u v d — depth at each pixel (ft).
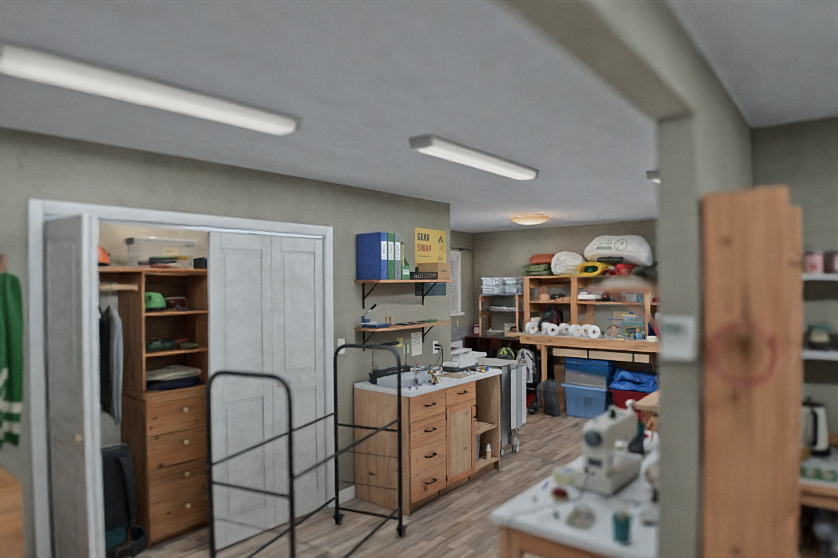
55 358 8.405
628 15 3.785
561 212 19.722
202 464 11.877
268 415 11.938
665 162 5.655
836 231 7.885
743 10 4.826
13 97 6.884
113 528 10.402
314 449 12.969
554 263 23.150
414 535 11.699
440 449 13.518
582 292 22.884
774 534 5.039
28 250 8.340
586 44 3.847
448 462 13.768
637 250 21.233
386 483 13.119
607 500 7.437
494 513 7.090
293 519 7.950
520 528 6.826
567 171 12.309
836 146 7.869
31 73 5.643
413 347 15.734
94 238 7.961
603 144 9.848
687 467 5.514
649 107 5.261
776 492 5.037
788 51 5.686
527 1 3.244
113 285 10.788
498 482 14.810
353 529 12.002
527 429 20.143
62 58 5.621
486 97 7.309
